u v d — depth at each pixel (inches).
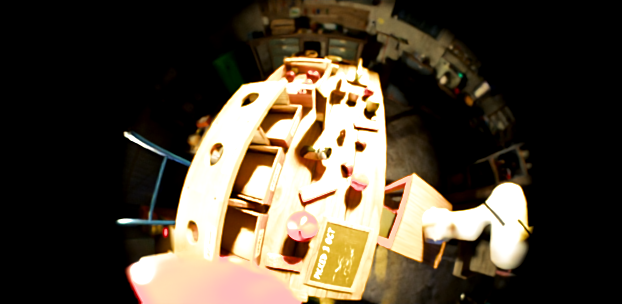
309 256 12.74
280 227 13.15
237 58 30.43
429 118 62.36
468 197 28.90
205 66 22.07
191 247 6.50
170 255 12.01
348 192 14.36
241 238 11.90
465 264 22.50
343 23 24.25
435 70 29.30
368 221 13.82
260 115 9.17
